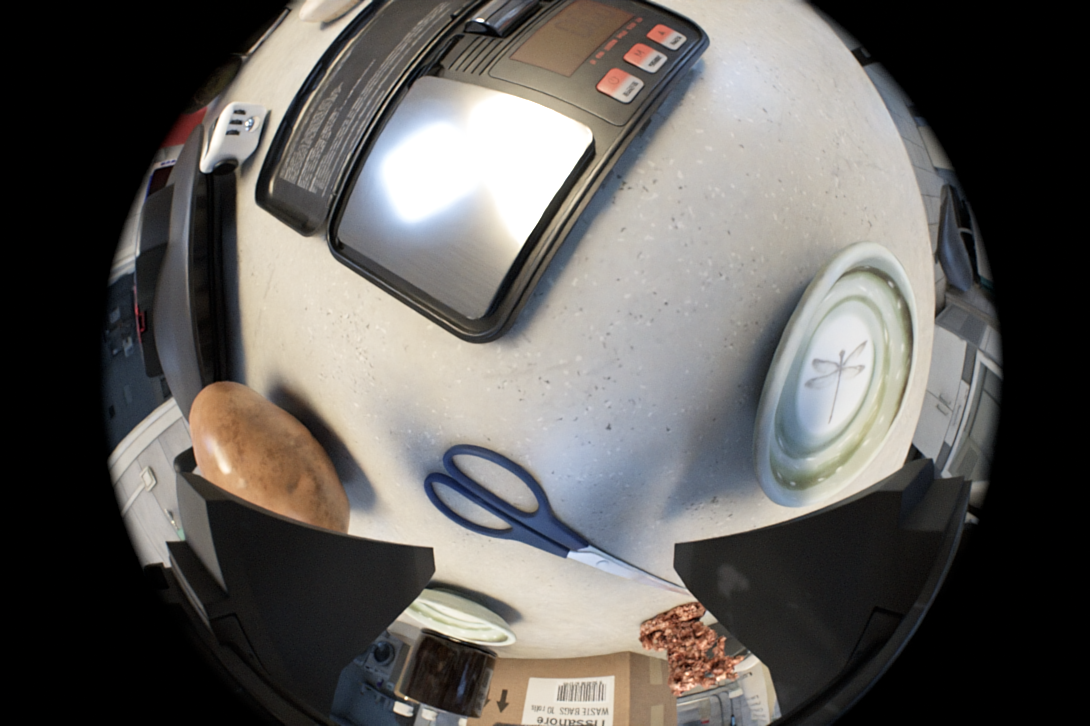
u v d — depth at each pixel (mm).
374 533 139
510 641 145
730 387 79
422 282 59
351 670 1811
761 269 64
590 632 172
